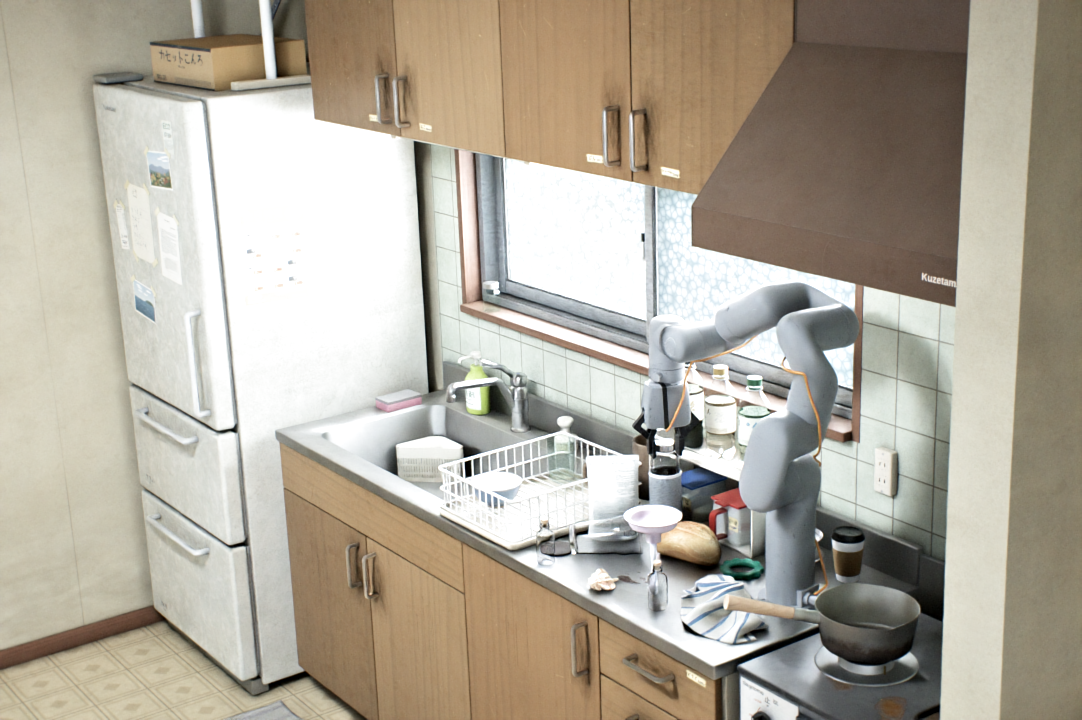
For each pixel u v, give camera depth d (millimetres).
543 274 4287
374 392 4520
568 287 4205
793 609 2864
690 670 2997
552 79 3282
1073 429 2160
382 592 3987
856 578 3239
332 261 4349
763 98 2676
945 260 2232
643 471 3691
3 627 4733
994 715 2212
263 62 4249
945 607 2244
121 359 4759
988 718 2222
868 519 3310
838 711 2751
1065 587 2229
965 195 2070
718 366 3432
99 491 4811
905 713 2738
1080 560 2236
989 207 2043
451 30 3552
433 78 3652
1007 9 1963
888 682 2839
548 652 3399
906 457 3187
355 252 4384
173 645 4856
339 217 4332
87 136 4554
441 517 3656
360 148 4323
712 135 2917
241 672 4473
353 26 3901
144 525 4921
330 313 4381
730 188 2608
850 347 3356
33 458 4670
